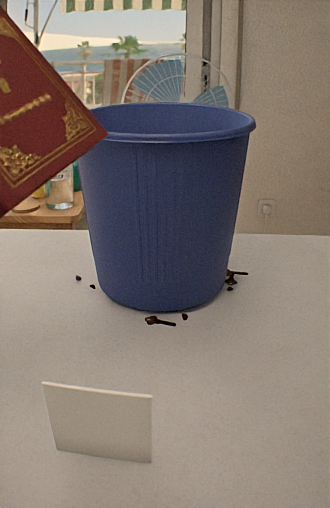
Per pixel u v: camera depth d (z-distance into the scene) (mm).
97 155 643
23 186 391
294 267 920
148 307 752
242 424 541
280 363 649
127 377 622
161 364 649
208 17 1734
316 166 1967
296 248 1001
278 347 684
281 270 908
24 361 643
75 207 1376
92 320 745
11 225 1379
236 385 608
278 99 1839
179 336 710
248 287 847
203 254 715
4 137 396
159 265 705
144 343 693
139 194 644
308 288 844
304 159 1955
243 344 692
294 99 1834
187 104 845
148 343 693
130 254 705
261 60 1765
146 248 689
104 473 469
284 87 1813
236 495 441
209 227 694
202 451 502
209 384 610
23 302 787
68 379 613
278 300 806
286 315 763
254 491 445
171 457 494
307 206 2057
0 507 408
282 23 1685
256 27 1701
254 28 1703
